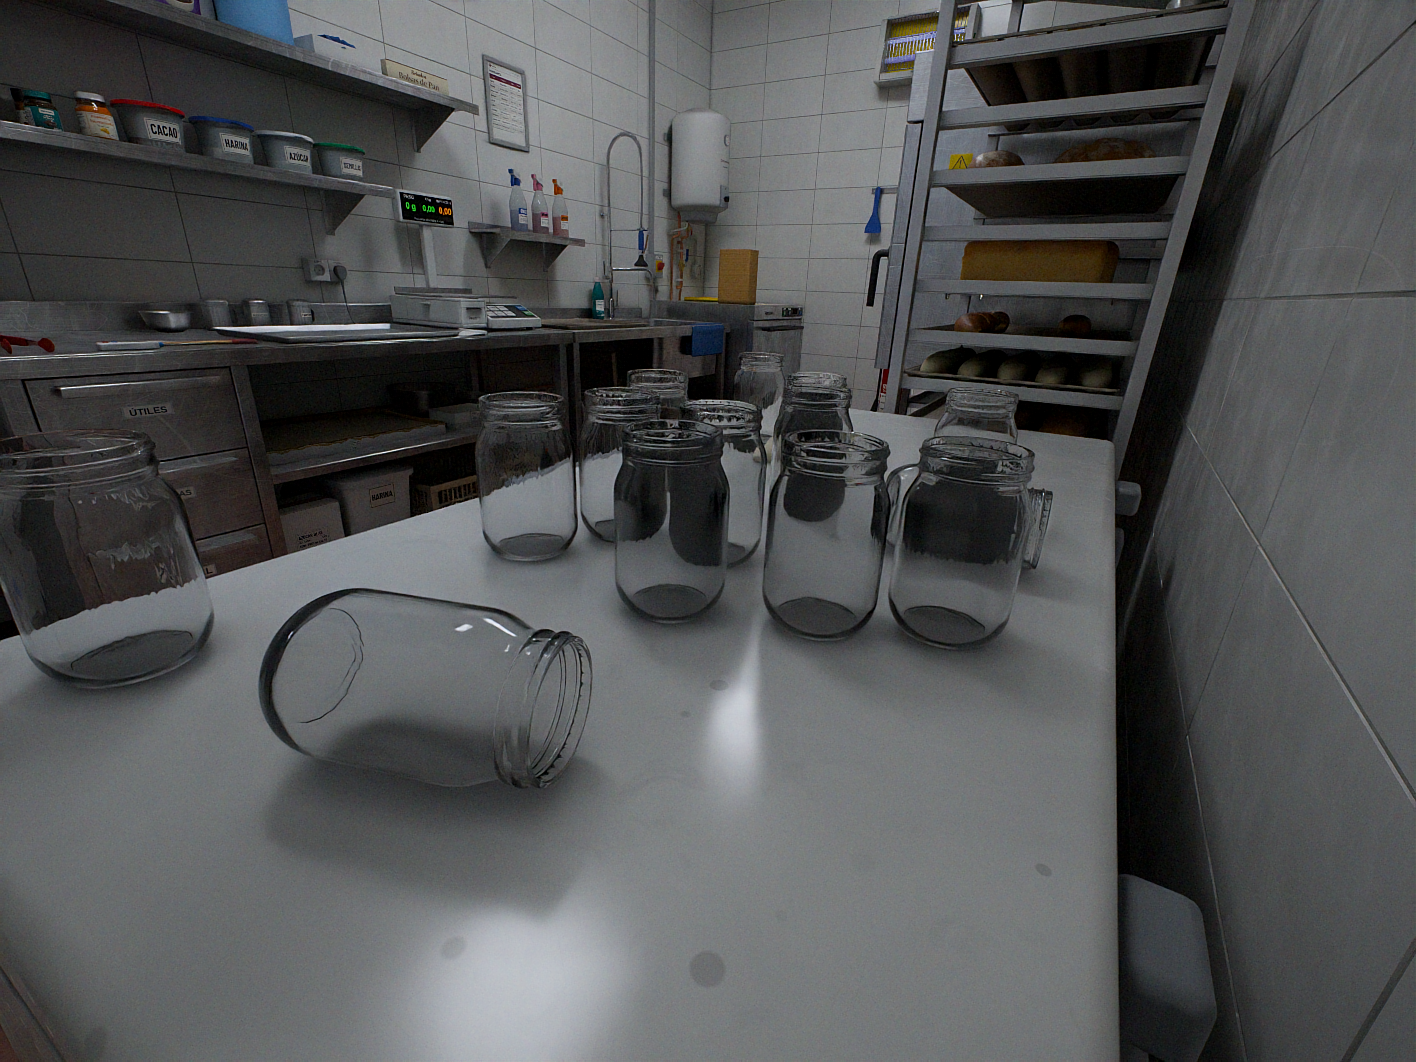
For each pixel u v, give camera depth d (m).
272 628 0.424
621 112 3.583
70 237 1.840
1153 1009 0.247
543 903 0.244
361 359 2.621
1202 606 0.696
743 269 3.747
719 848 0.270
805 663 0.408
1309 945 0.325
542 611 0.459
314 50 2.063
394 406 2.765
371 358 2.656
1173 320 1.833
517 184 2.952
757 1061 0.197
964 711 0.367
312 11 2.226
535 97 3.075
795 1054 0.199
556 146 3.244
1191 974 0.249
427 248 2.648
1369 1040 0.265
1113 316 1.736
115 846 0.262
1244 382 0.767
